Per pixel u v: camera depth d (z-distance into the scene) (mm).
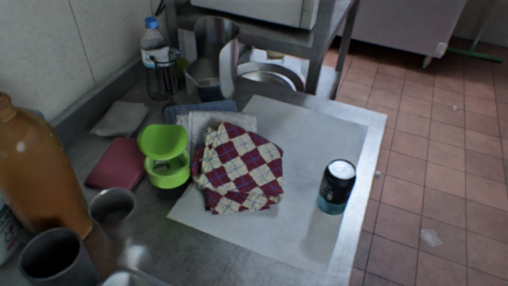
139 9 901
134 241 620
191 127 730
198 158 703
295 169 754
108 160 739
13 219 581
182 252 609
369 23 2530
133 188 702
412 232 1658
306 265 600
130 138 788
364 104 2347
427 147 2076
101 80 851
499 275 1522
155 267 587
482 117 2298
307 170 753
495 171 1959
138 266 587
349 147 808
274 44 937
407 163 1977
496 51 2934
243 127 746
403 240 1626
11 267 578
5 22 598
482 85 2565
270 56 1436
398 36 2510
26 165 468
